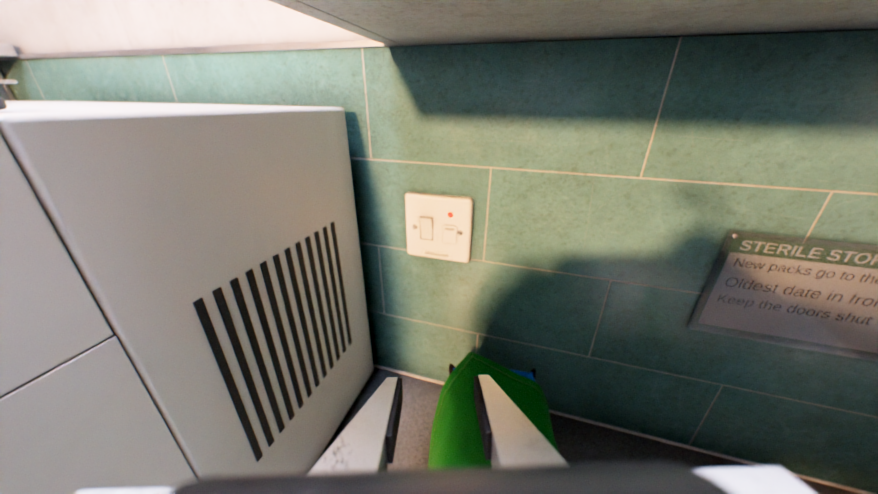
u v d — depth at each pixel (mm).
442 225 375
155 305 184
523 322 409
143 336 180
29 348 137
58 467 152
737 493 54
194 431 218
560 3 176
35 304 138
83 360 156
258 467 282
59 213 141
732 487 55
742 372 351
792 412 353
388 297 461
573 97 291
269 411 287
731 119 264
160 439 196
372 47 324
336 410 405
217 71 389
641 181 303
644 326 363
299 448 338
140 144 167
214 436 234
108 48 432
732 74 252
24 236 132
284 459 316
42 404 144
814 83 241
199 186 199
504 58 294
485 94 311
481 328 434
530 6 183
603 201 320
